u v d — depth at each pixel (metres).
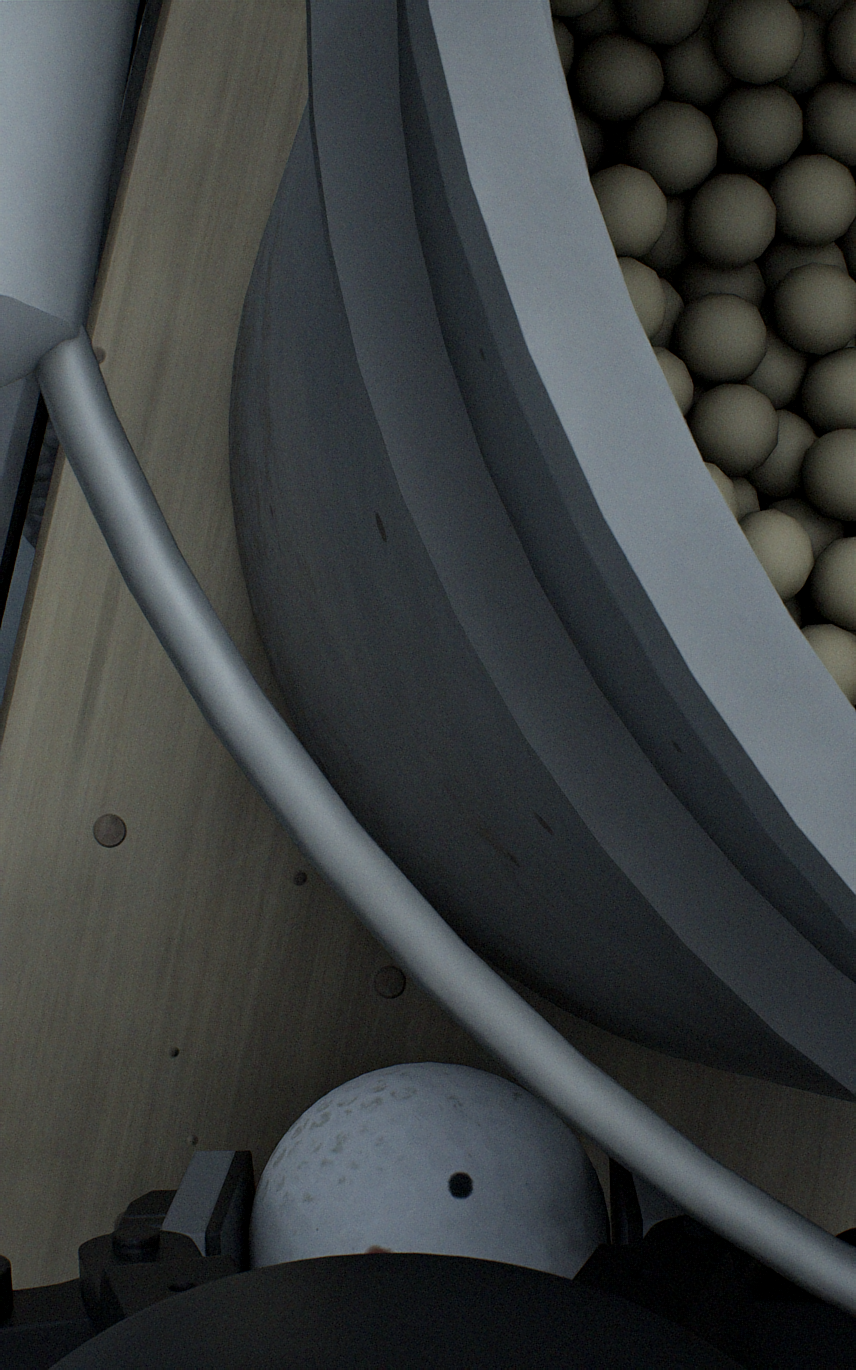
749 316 0.288
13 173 0.136
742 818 0.154
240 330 0.299
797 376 0.297
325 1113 0.272
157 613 0.142
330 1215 0.261
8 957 0.292
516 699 0.163
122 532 0.142
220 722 0.142
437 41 0.123
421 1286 0.149
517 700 0.163
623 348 0.121
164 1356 0.143
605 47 0.289
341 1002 0.300
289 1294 0.149
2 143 0.136
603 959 0.234
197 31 0.310
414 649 0.211
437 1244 0.257
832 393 0.292
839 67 0.290
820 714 0.121
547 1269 0.262
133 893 0.296
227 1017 0.297
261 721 0.142
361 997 0.301
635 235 0.284
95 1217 0.291
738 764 0.124
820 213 0.290
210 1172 0.274
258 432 0.266
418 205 0.163
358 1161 0.263
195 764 0.300
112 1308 0.216
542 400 0.123
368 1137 0.265
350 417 0.204
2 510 0.300
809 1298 0.235
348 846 0.143
